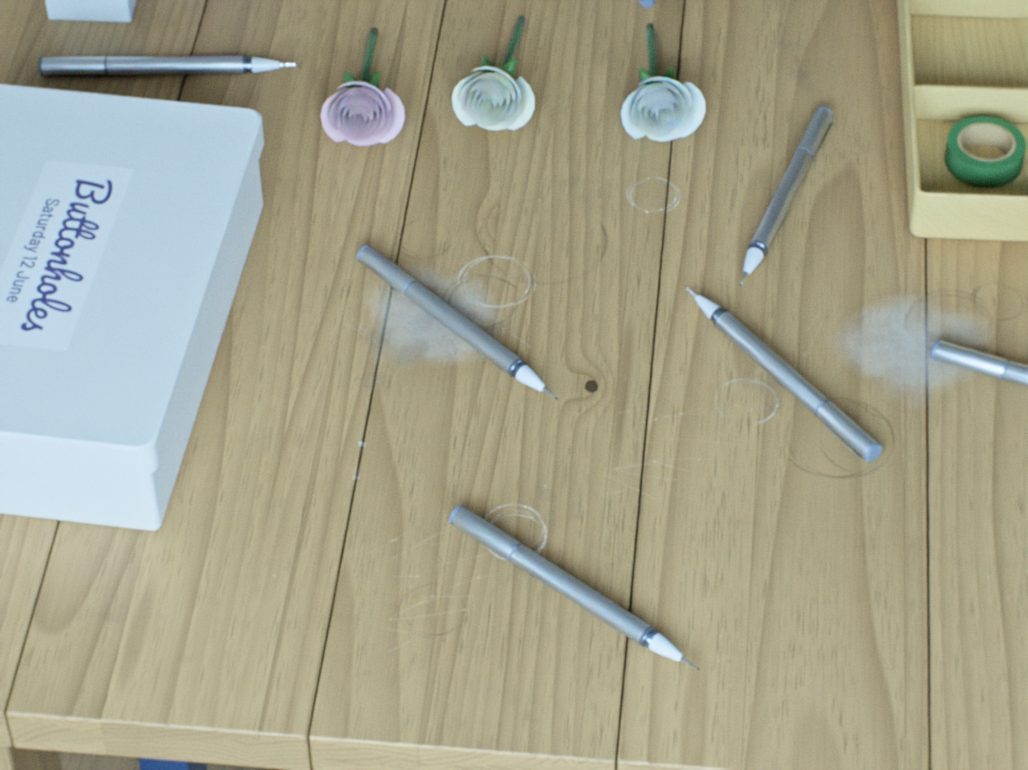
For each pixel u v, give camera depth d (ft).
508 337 4.810
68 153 4.816
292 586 4.419
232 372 4.754
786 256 4.949
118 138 4.843
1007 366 4.693
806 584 4.416
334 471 4.592
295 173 5.113
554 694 4.265
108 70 5.292
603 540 4.483
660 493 4.554
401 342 4.803
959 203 4.905
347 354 4.783
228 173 4.777
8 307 4.547
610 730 4.216
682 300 4.871
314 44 5.376
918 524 4.503
